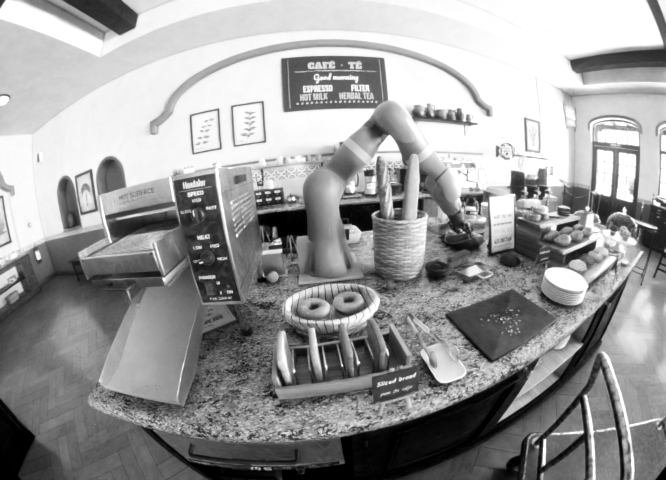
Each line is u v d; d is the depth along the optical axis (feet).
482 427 2.217
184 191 1.640
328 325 1.978
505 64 10.650
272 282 3.210
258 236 3.066
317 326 1.987
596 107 9.732
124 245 1.505
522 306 2.037
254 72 9.160
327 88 9.886
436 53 10.055
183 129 9.297
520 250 3.342
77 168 8.144
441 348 1.751
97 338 4.878
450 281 2.887
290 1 6.293
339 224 3.217
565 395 2.595
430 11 6.926
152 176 9.580
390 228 2.871
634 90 5.008
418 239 2.903
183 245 1.696
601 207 11.747
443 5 6.849
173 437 1.330
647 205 6.670
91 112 7.483
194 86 8.769
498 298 2.284
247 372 1.674
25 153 5.545
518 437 2.298
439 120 10.519
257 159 10.414
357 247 4.388
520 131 12.157
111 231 1.629
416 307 2.452
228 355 1.855
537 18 5.837
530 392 2.868
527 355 1.436
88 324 5.423
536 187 4.840
